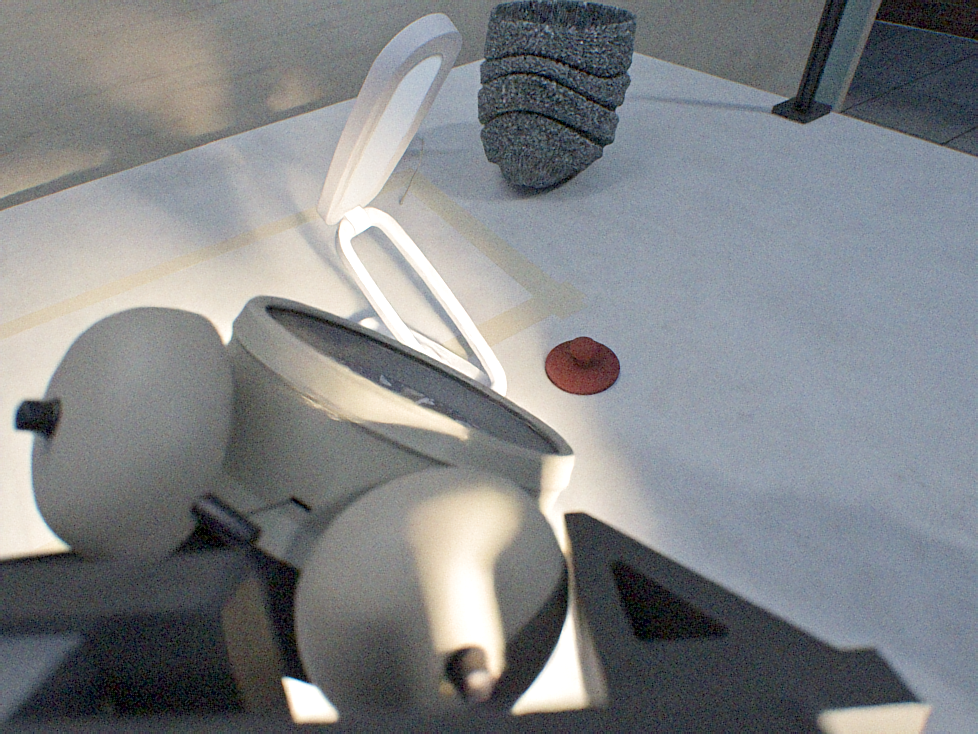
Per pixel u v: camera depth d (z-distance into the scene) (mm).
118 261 669
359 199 376
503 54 575
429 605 70
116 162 1029
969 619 305
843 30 1956
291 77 1103
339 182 317
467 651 72
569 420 433
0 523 412
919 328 469
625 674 60
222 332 551
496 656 76
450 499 76
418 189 726
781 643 62
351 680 71
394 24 1145
